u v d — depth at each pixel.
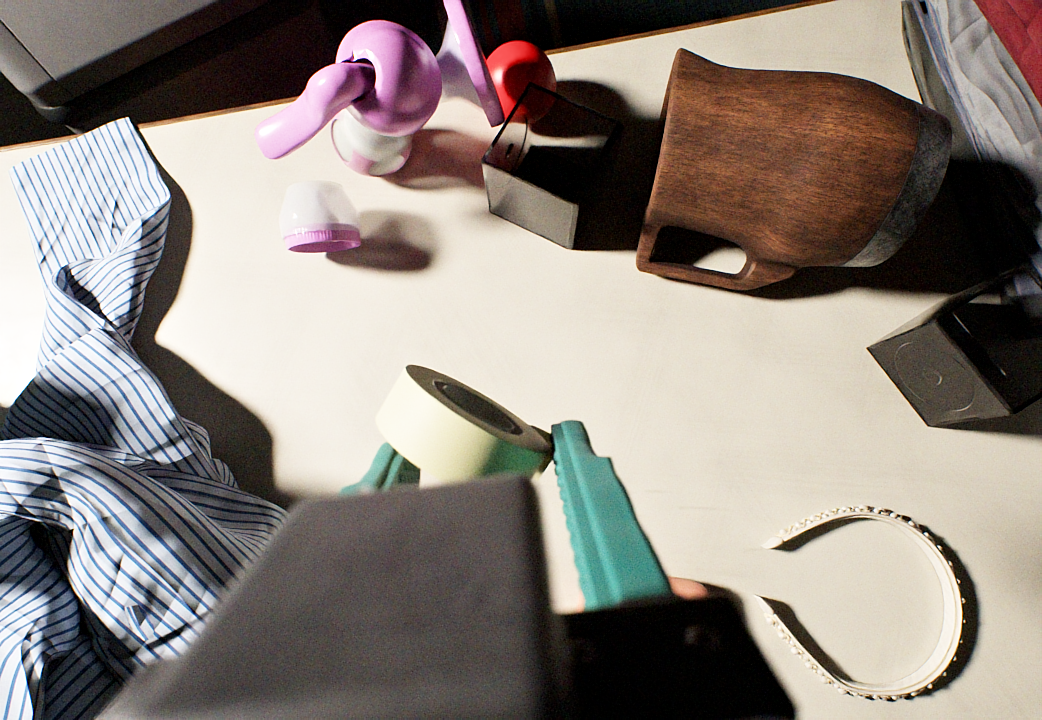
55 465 0.302
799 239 0.367
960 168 0.458
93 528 0.301
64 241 0.465
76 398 0.394
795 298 0.446
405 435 0.157
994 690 0.384
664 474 0.419
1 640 0.279
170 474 0.358
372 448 0.427
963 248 0.453
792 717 0.056
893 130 0.333
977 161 0.446
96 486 0.305
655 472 0.419
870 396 0.428
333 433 0.431
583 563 0.105
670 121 0.353
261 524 0.372
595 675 0.063
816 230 0.358
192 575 0.311
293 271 0.460
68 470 0.303
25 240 0.470
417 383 0.161
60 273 0.439
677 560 0.406
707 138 0.351
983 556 0.402
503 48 0.432
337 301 0.453
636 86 0.491
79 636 0.306
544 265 0.457
